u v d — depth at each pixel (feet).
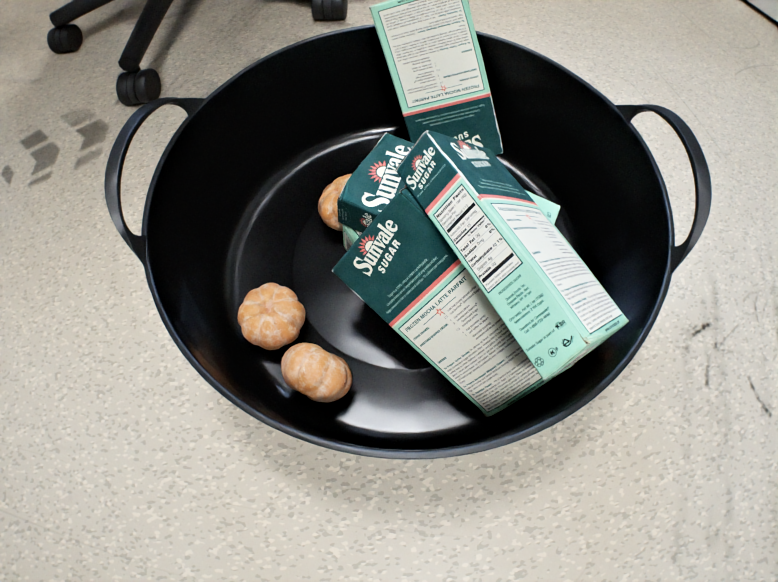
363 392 1.296
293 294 1.332
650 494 1.130
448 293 1.066
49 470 1.175
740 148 1.766
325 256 1.504
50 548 1.062
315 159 1.710
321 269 1.482
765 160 1.736
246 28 2.199
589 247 1.452
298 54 1.405
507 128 1.617
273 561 1.084
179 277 1.149
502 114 1.587
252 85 1.371
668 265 0.962
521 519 1.125
